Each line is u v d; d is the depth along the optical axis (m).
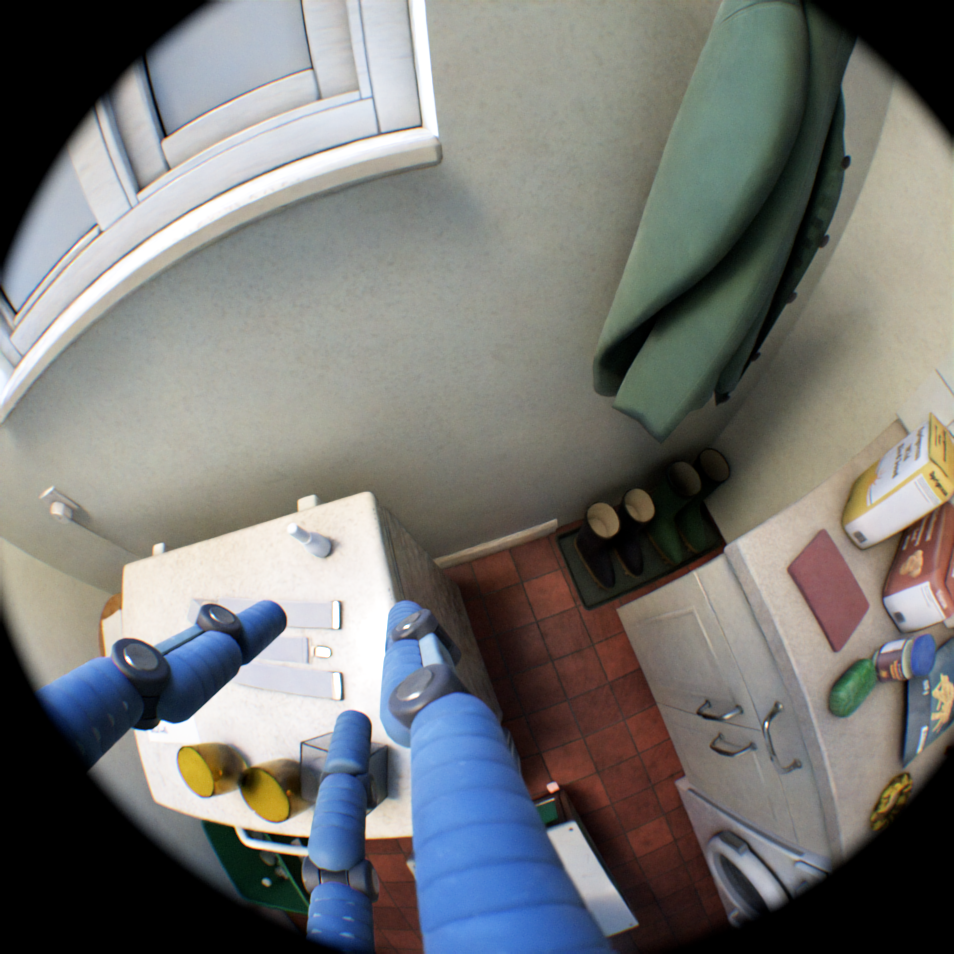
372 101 0.246
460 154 0.263
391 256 0.331
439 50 0.169
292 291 0.315
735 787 0.433
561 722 0.947
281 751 0.285
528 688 1.019
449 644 0.093
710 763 0.543
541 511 1.118
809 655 0.286
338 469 0.594
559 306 0.469
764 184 0.179
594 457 0.918
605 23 0.162
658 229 0.289
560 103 0.238
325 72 0.203
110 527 0.436
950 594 0.187
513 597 1.195
